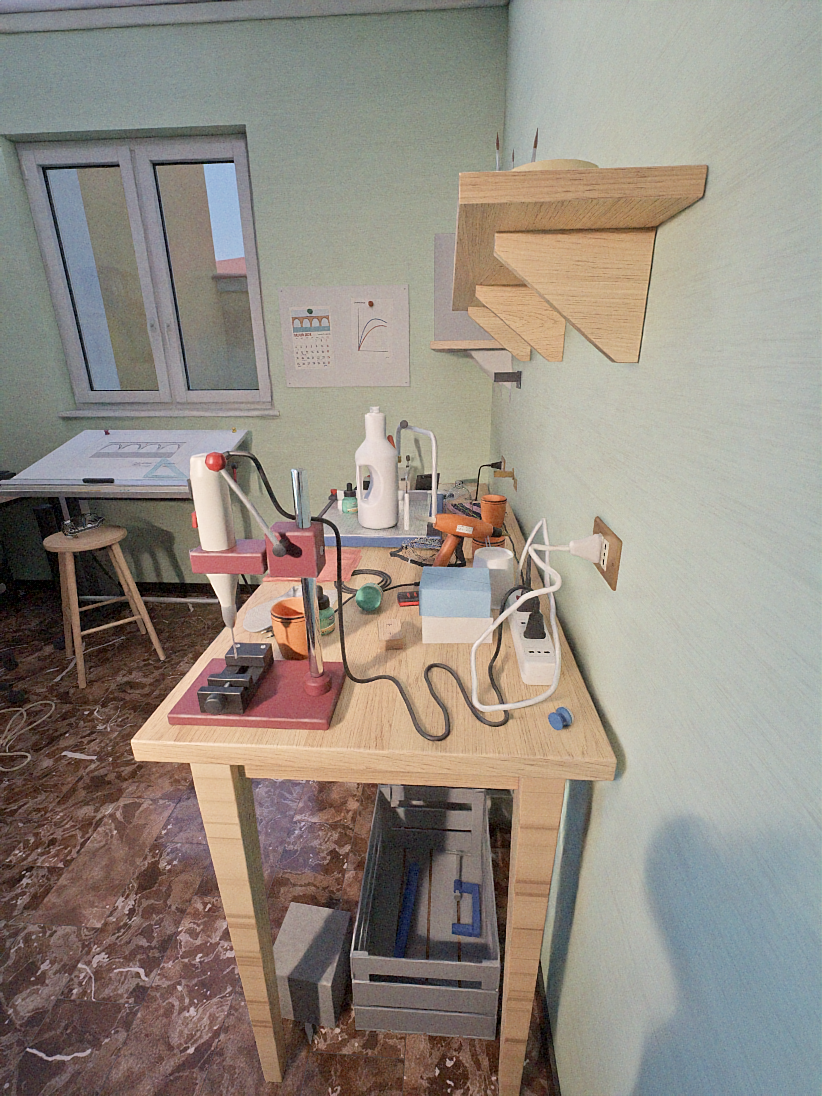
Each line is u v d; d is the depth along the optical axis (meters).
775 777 0.347
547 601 1.016
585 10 0.875
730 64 0.416
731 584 0.404
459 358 2.586
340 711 0.703
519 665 0.792
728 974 0.400
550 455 1.119
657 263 0.556
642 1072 0.566
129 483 2.219
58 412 2.792
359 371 2.629
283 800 1.661
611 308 0.586
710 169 0.445
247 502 0.589
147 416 2.768
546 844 0.729
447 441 2.736
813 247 0.318
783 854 0.338
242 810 0.764
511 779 0.716
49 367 2.739
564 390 0.993
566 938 0.917
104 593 2.971
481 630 0.859
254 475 2.874
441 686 0.755
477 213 0.497
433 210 2.369
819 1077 0.303
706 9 0.456
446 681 0.766
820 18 0.314
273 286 2.527
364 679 0.760
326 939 1.121
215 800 0.741
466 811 1.426
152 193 2.484
